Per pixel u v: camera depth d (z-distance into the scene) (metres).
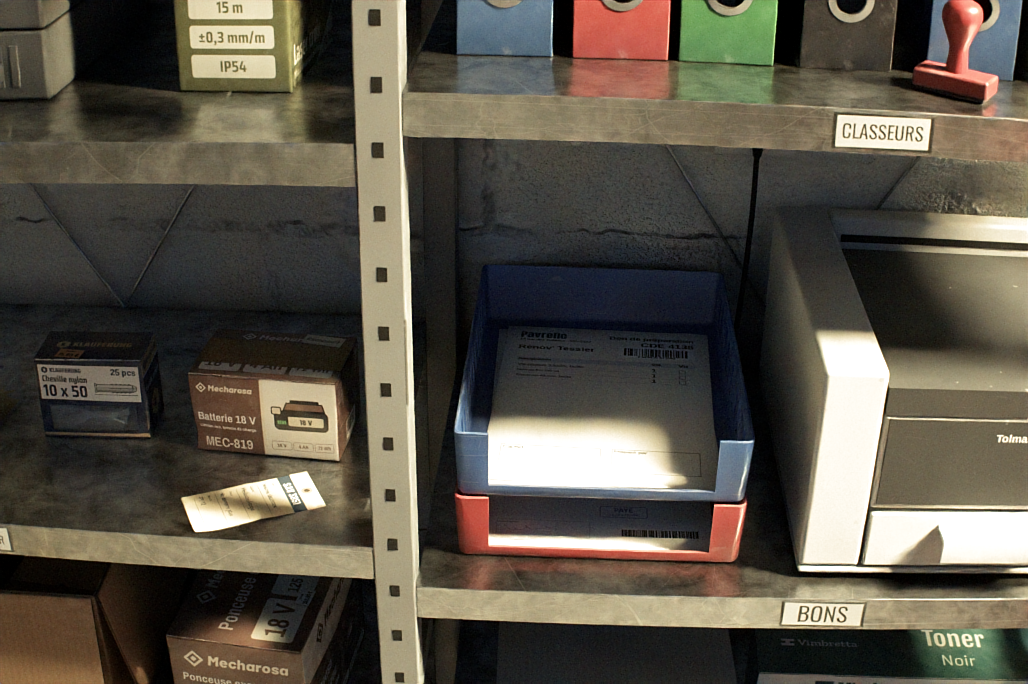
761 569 1.215
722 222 1.502
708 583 1.196
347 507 1.222
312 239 1.531
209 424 1.286
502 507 1.287
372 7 0.955
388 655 1.222
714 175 1.477
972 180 1.465
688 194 1.489
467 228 1.518
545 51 1.069
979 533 1.156
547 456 1.246
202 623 1.386
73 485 1.239
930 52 1.053
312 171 1.016
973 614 1.180
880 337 1.204
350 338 1.329
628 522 1.269
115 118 1.060
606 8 1.051
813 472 1.151
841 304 1.215
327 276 1.551
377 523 1.155
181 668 1.386
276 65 1.103
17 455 1.281
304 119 1.054
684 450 1.258
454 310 1.520
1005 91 1.034
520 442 1.266
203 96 1.108
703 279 1.467
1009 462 1.137
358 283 1.554
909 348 1.183
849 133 0.984
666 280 1.469
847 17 1.044
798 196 1.484
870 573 1.208
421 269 1.543
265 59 1.101
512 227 1.515
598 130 0.992
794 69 1.060
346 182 1.019
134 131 1.031
